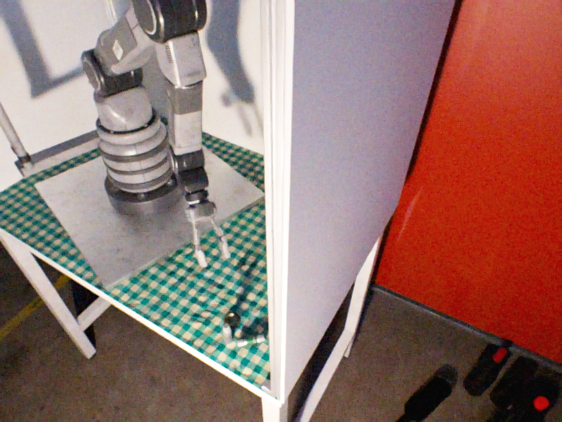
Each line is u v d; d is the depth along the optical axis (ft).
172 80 1.975
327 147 1.356
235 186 3.649
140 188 3.242
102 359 5.406
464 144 3.582
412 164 3.977
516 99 3.139
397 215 4.475
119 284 2.939
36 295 6.098
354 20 1.152
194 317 2.768
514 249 3.990
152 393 5.101
